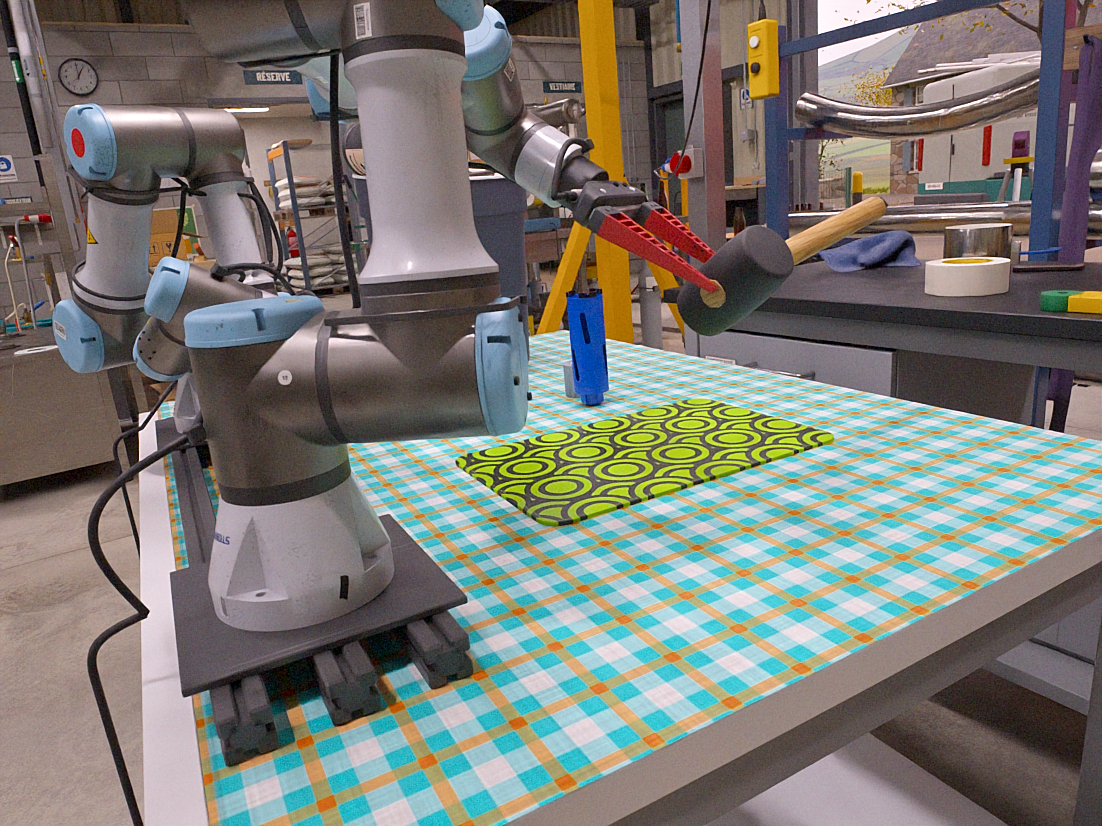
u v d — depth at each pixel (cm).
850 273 162.9
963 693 146.9
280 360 46.2
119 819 134.6
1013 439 79.9
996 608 53.9
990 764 128.6
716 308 64.1
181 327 74.6
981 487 68.8
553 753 40.6
